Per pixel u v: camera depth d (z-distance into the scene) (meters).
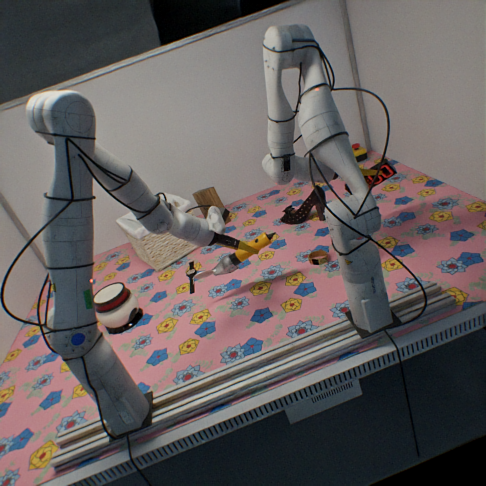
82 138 0.712
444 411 1.375
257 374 0.947
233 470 1.430
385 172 1.252
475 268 1.065
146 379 1.093
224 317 1.223
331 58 1.832
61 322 0.754
